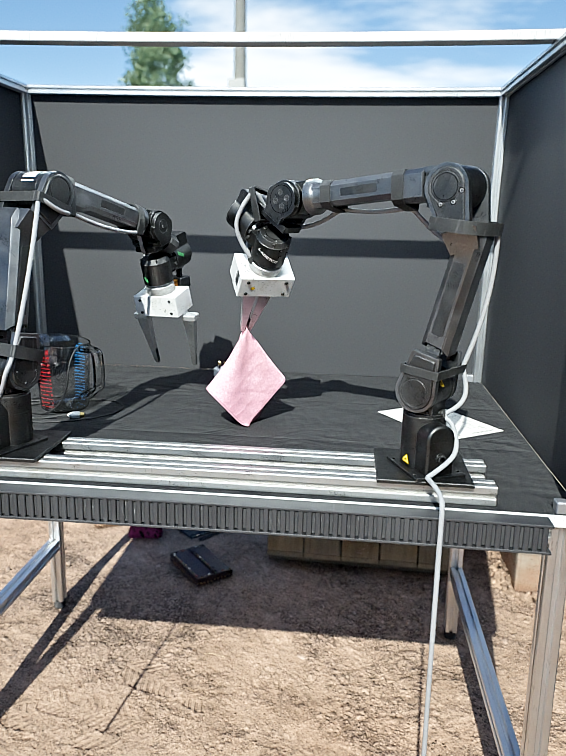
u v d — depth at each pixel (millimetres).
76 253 1769
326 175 1660
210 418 1370
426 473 978
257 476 1007
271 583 2123
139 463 1041
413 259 1684
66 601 2007
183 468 1018
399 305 1714
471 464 1061
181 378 1695
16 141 1664
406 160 1633
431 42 1174
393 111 1612
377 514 955
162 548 2328
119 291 1780
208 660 1755
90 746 1475
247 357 1298
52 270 1786
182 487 1024
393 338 1734
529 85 1389
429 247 1674
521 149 1425
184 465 1034
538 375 1217
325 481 998
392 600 2046
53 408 1359
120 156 1701
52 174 1051
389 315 1722
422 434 981
